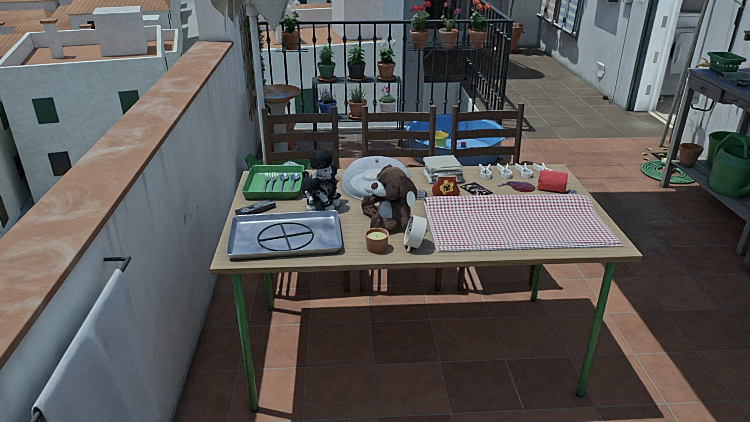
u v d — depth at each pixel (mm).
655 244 3499
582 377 2370
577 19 6834
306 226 2172
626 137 5080
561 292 3067
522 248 2047
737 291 3081
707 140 4452
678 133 3992
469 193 2441
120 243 1818
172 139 2400
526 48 8119
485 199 2299
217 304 2966
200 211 2832
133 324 1701
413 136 3098
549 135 5116
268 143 3038
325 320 2856
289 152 3089
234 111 3788
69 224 1622
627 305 2971
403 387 2466
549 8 7526
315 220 2223
